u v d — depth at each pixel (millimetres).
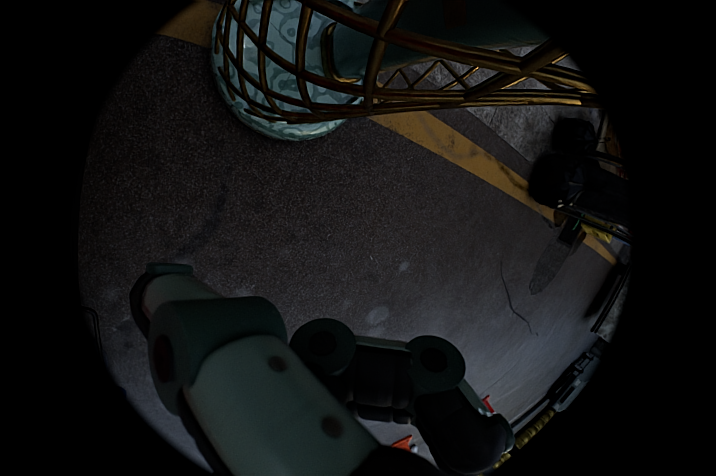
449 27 244
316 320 52
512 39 204
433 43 112
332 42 487
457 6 220
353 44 420
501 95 154
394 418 51
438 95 173
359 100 605
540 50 82
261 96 523
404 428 2263
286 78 529
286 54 507
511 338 2525
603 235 1997
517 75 103
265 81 299
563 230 2013
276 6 456
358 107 269
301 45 187
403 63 360
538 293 2336
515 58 98
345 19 133
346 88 202
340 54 472
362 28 129
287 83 534
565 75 89
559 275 2454
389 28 119
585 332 6218
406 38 117
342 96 599
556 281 2484
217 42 414
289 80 533
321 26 511
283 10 465
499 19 193
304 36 178
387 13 111
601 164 1444
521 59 97
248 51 474
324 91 576
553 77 93
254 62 488
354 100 619
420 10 266
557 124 1357
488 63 104
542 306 2599
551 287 2478
